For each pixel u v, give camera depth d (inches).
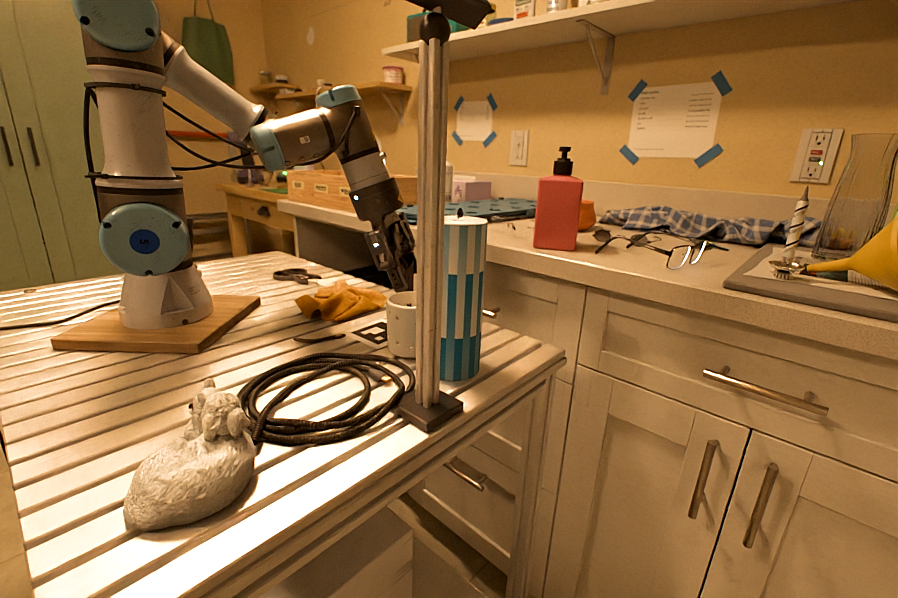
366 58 74.52
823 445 21.50
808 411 21.90
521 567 30.22
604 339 29.02
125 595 10.78
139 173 19.41
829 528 22.27
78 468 14.95
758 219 34.50
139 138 19.20
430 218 15.97
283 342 25.39
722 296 22.43
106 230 18.83
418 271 17.02
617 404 29.00
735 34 39.04
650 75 44.61
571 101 51.03
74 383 20.21
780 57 37.21
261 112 24.78
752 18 37.96
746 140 40.15
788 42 36.64
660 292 24.58
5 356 22.62
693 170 43.72
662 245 34.22
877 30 32.88
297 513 13.50
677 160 44.54
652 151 45.96
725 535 25.78
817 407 20.01
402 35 67.57
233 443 14.26
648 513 29.39
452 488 44.21
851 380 20.45
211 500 12.98
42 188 64.23
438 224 16.42
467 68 60.35
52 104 63.03
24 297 30.99
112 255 19.20
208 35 87.10
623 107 47.12
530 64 53.65
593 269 27.14
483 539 41.95
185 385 20.67
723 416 24.52
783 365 22.26
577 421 31.51
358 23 74.09
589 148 50.71
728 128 40.92
